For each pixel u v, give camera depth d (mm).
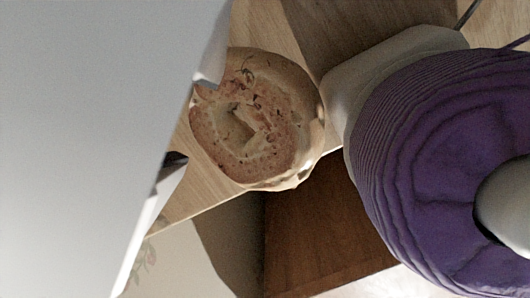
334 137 227
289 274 453
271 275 469
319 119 158
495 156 90
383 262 377
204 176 241
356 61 185
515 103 85
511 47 89
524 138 88
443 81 96
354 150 134
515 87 86
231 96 170
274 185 180
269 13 190
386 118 110
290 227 540
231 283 442
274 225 567
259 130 170
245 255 524
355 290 385
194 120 195
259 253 582
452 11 189
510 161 93
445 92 92
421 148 93
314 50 200
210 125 190
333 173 609
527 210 81
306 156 159
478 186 96
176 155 93
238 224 555
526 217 81
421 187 94
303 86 152
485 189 93
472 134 89
